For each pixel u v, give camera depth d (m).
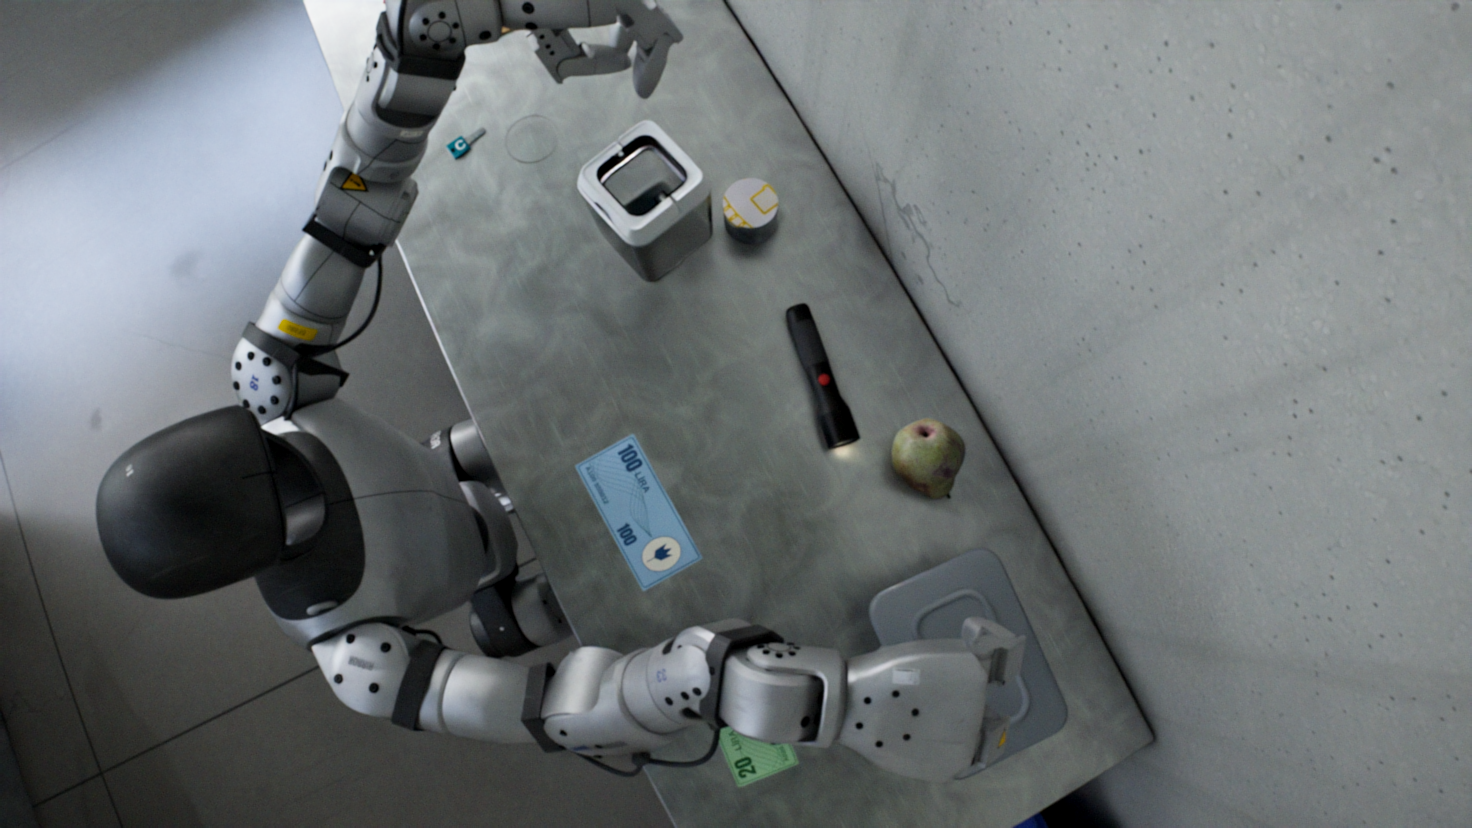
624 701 0.539
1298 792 0.584
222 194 1.906
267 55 1.988
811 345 0.885
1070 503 0.782
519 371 0.909
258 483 0.466
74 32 2.020
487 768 1.641
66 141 1.946
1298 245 0.363
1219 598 0.586
